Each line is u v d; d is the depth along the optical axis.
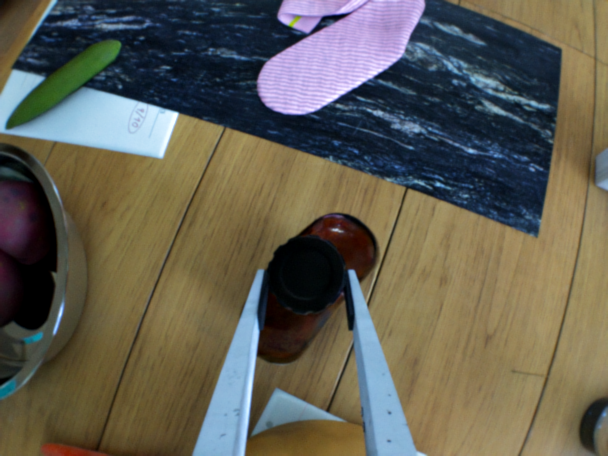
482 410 0.345
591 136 0.405
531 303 0.366
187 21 0.452
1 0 1.453
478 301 0.369
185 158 0.410
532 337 0.359
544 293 0.368
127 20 0.458
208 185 0.403
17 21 1.430
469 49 0.431
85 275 0.373
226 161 0.408
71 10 0.470
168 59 0.439
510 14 0.445
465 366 0.356
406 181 0.397
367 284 0.377
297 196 0.397
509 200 0.389
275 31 0.442
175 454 0.345
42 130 0.427
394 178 0.398
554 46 0.432
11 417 0.353
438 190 0.394
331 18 0.444
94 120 0.426
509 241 0.381
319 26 0.442
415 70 0.425
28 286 0.383
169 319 0.374
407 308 0.370
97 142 0.419
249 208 0.396
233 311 0.375
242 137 0.413
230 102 0.422
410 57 0.429
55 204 0.310
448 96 0.417
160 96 0.428
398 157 0.402
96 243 0.393
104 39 0.453
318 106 0.414
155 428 0.351
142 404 0.356
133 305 0.378
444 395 0.351
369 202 0.394
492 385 0.350
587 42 0.435
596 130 0.406
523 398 0.346
